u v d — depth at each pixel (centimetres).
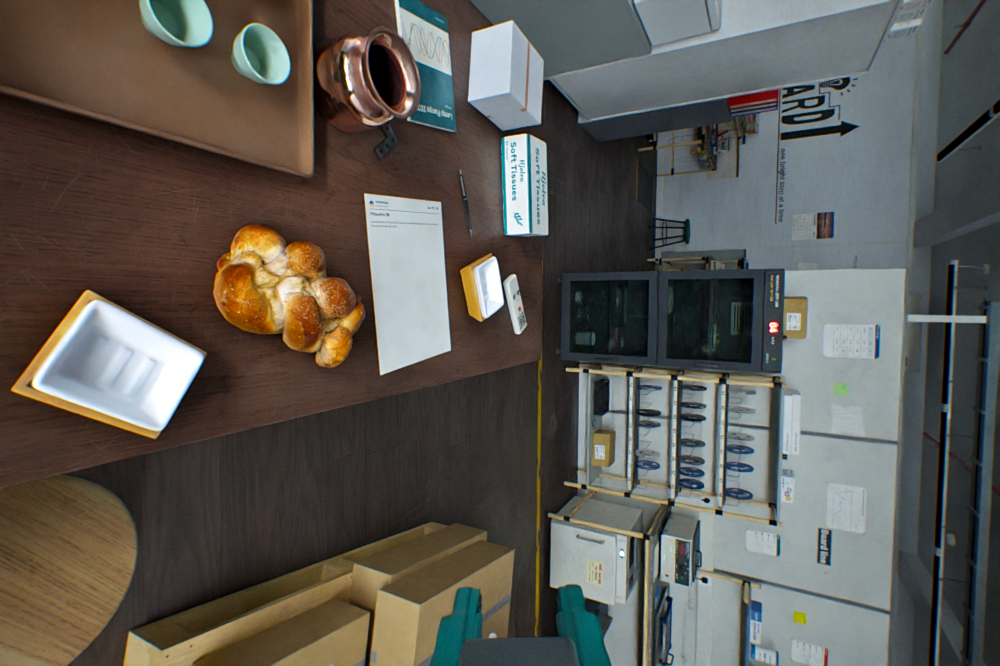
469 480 248.5
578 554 329.8
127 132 49.0
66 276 45.0
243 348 60.6
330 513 168.1
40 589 66.4
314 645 126.7
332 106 67.8
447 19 96.6
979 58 414.1
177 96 52.6
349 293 66.7
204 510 129.7
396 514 198.9
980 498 281.0
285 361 66.0
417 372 91.4
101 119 45.3
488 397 263.4
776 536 332.7
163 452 120.4
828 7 233.5
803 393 322.4
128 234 49.3
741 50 268.9
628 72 295.6
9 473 42.0
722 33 255.2
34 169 42.8
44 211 43.5
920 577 486.3
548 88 322.7
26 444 42.9
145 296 50.8
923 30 514.9
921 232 497.7
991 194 345.0
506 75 99.7
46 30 43.0
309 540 160.5
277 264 58.8
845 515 313.9
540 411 326.0
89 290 46.6
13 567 63.9
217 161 57.1
